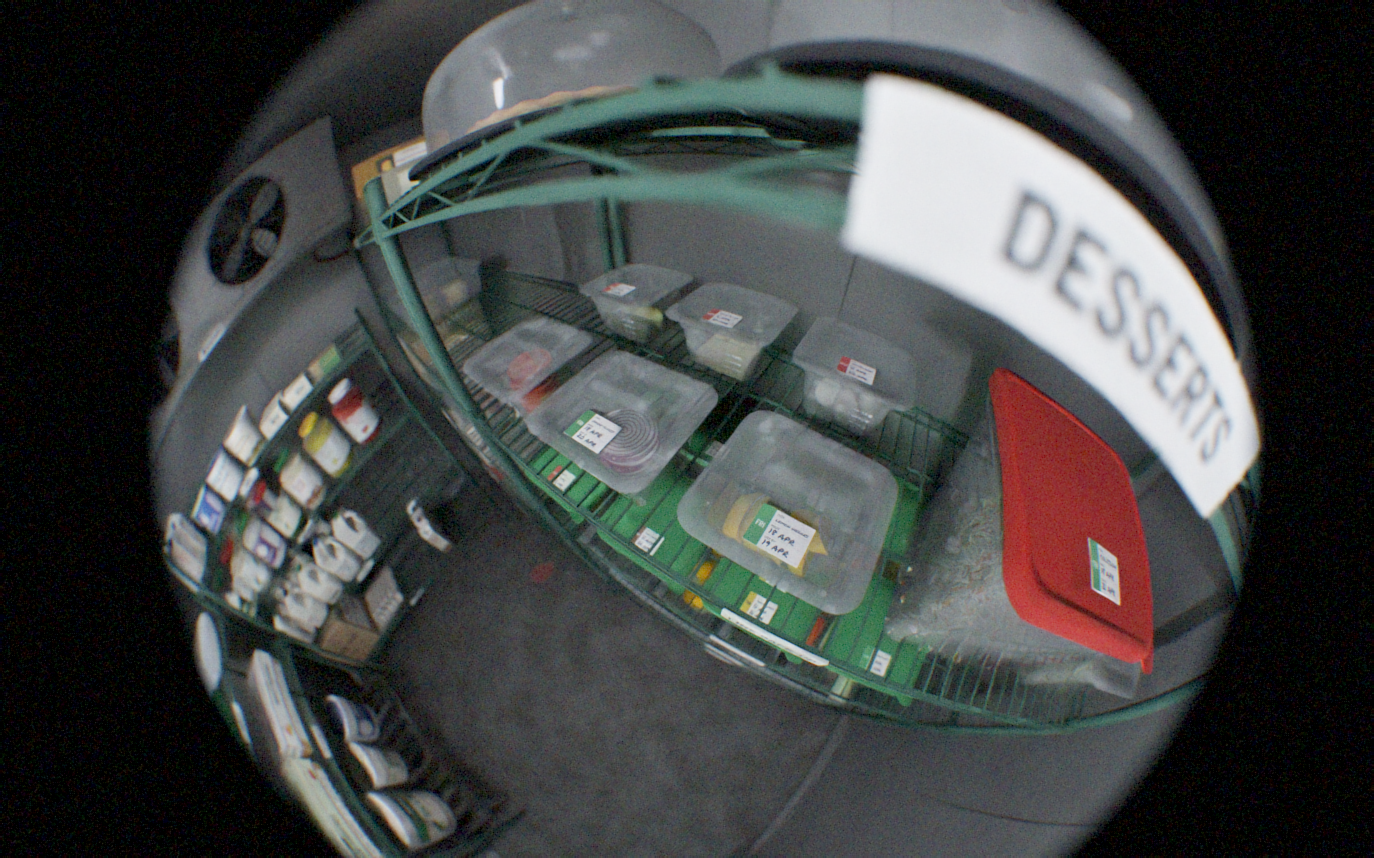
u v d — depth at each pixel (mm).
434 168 126
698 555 521
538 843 506
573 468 628
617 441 367
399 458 1277
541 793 737
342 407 674
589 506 575
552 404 469
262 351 372
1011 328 328
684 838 656
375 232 221
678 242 575
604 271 681
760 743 1009
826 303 507
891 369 515
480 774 717
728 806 788
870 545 350
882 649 407
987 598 191
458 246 1055
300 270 432
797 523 260
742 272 554
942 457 557
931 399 499
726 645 582
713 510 579
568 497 390
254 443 307
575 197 72
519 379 414
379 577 1118
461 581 1410
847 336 526
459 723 884
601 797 782
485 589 1406
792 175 378
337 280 634
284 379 526
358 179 264
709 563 960
